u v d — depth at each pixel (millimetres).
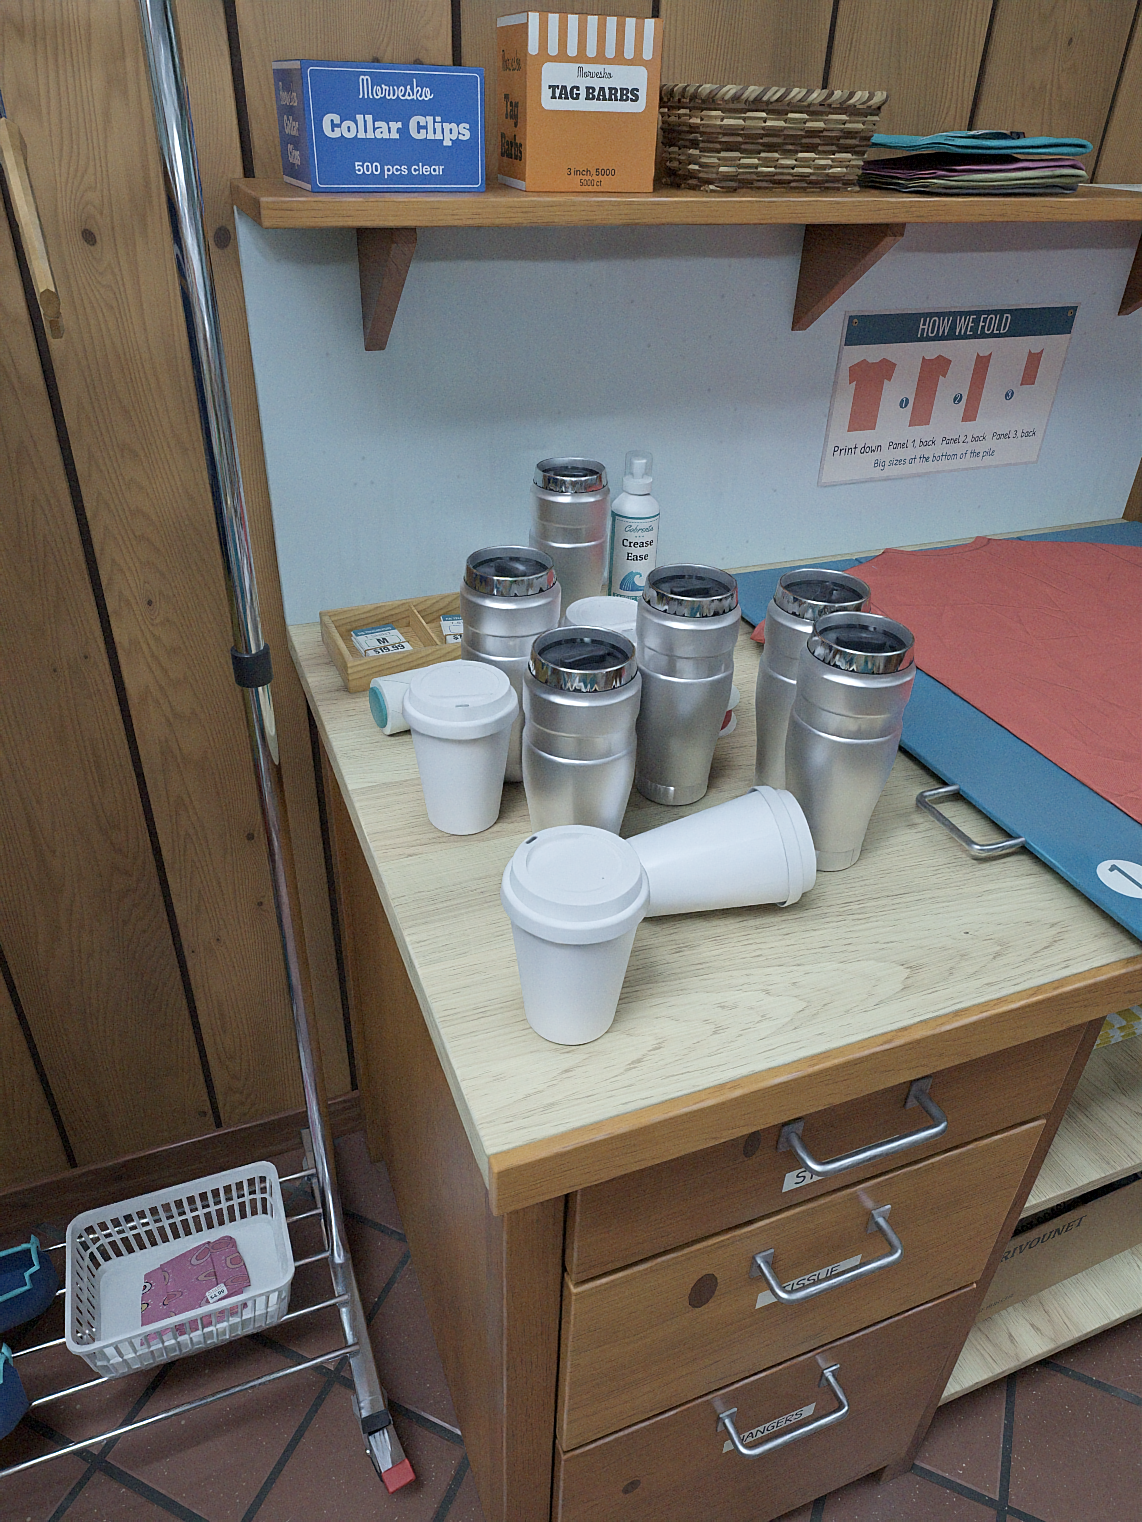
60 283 951
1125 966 748
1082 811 875
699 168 973
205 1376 1351
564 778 725
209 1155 1575
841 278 1114
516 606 821
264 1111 1585
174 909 1342
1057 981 733
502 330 1094
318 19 921
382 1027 1255
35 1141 1452
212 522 1109
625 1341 806
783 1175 765
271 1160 1624
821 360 1250
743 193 978
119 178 927
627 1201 706
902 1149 729
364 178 856
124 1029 1409
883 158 1176
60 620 1104
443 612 1183
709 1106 637
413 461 1131
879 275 1221
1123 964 749
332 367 1051
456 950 741
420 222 849
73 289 957
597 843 644
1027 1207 1011
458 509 1178
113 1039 1411
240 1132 1574
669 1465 960
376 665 1045
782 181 988
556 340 1120
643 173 938
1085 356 1393
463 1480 1259
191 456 1068
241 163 955
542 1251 728
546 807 747
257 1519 1218
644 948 749
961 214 1023
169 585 1127
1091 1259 1328
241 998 1456
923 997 716
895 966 741
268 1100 1576
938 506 1432
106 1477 1250
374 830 858
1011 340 1332
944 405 1346
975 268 1263
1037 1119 881
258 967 1439
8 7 842
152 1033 1430
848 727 749
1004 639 1143
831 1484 1151
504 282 1070
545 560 860
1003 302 1302
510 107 926
